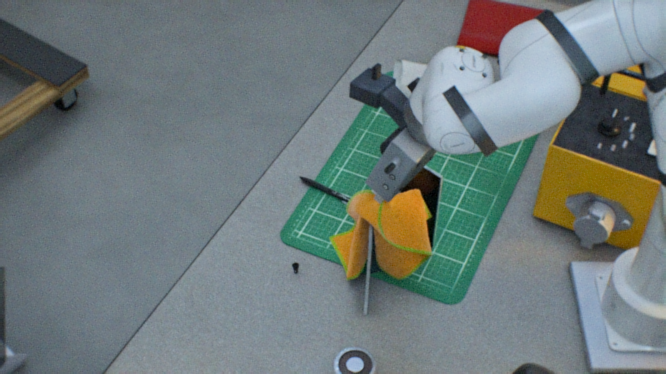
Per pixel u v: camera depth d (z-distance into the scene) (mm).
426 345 1290
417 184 1336
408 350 1284
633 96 1399
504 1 1835
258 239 1420
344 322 1316
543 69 938
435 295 1345
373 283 1363
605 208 1337
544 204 1413
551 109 943
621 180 1307
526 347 1287
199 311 1329
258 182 1502
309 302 1340
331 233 1425
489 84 1011
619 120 1363
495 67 1698
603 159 1308
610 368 1249
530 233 1428
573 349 1285
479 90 967
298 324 1314
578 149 1322
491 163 1527
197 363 1270
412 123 1062
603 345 1273
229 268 1382
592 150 1321
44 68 2624
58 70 2618
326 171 1515
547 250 1405
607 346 1272
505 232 1429
